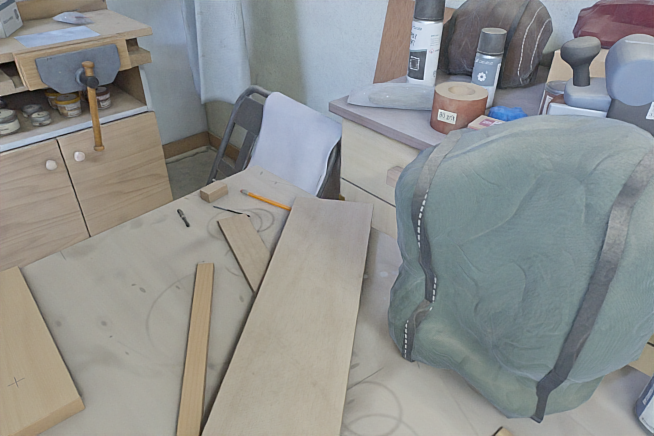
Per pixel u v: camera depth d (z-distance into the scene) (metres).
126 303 0.614
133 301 0.617
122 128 1.783
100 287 0.638
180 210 0.775
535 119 0.397
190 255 0.692
